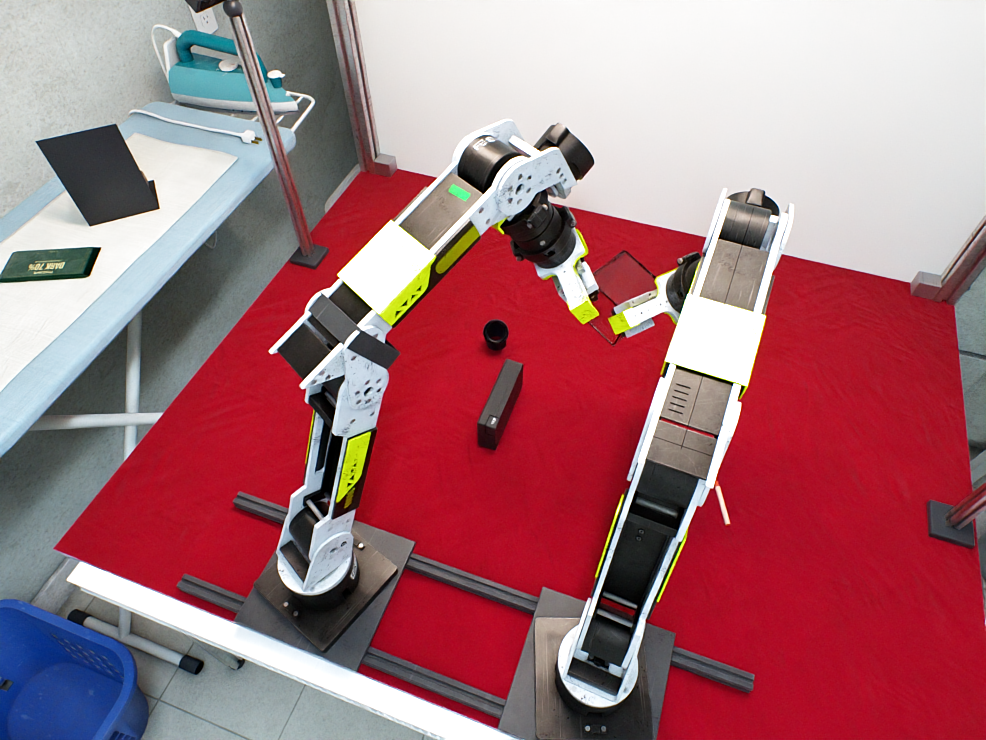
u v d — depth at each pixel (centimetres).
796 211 127.6
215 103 140.5
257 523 99.1
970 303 147.7
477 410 111.8
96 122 138.4
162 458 106.1
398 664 84.9
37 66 123.4
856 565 95.0
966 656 87.2
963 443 107.7
